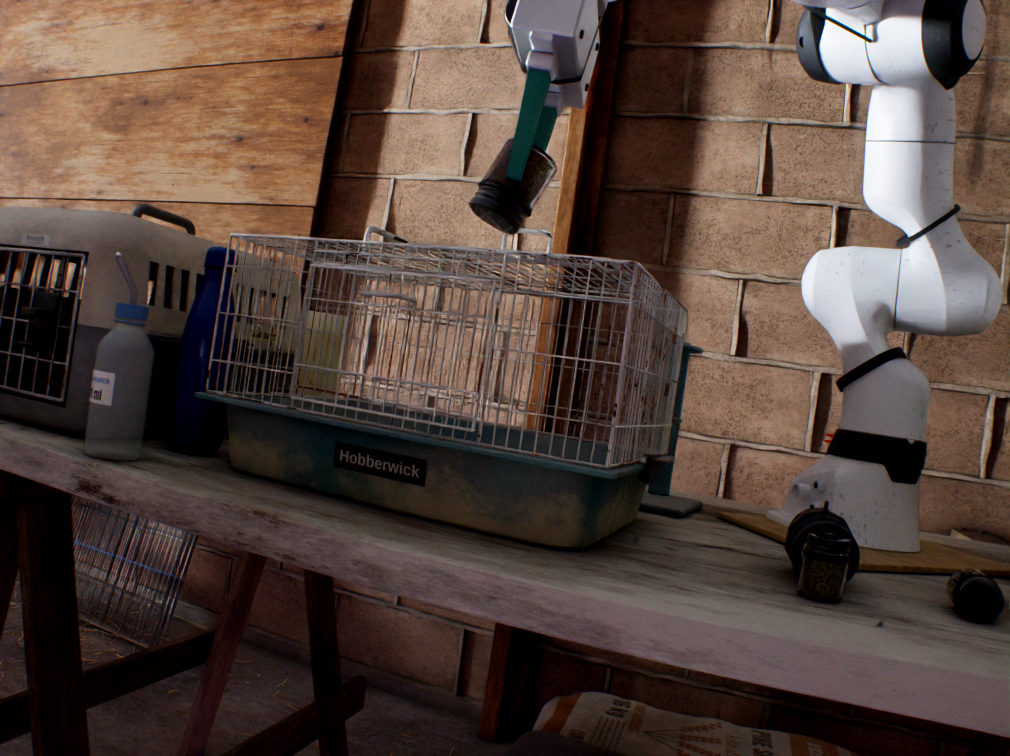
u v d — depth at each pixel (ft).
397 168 7.187
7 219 3.055
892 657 1.585
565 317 6.349
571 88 1.766
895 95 2.777
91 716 5.364
